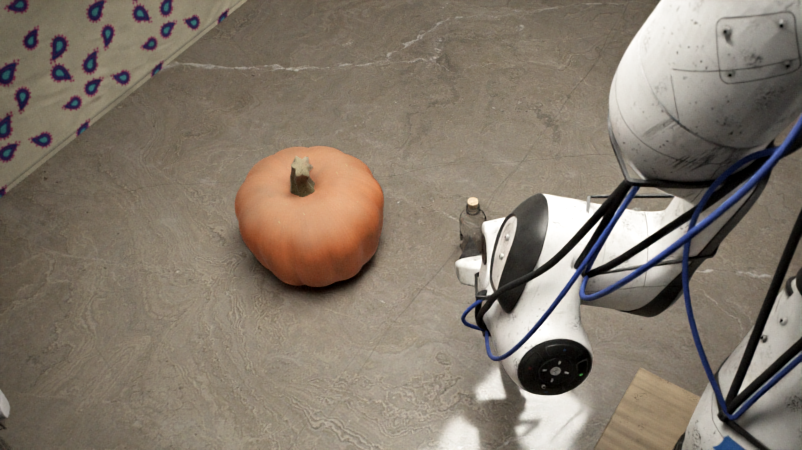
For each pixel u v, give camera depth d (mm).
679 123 451
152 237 1149
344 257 1025
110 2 1202
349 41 1394
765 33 385
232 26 1415
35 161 1214
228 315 1076
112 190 1199
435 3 1456
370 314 1079
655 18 445
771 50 390
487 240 773
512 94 1322
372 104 1307
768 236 1159
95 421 988
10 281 1105
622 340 1059
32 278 1108
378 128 1276
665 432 969
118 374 1025
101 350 1044
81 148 1246
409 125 1280
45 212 1174
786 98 416
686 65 423
